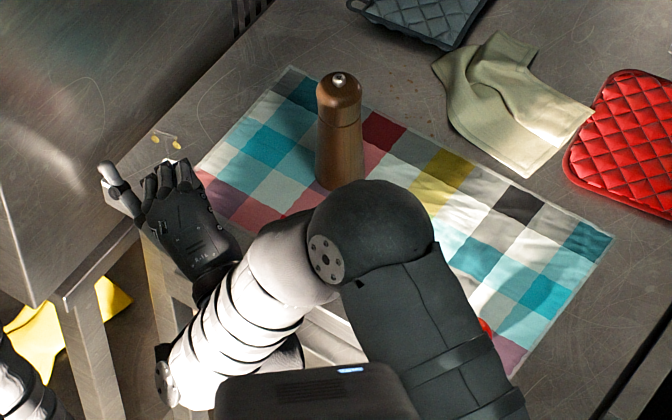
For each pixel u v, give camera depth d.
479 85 2.013
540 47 2.061
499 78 2.002
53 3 1.722
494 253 1.893
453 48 2.039
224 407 0.875
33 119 1.803
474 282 1.874
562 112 1.996
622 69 2.042
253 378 0.927
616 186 1.933
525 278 1.877
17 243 1.910
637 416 1.784
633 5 2.098
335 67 2.045
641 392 1.799
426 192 1.941
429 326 1.331
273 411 0.847
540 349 1.828
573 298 1.864
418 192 1.941
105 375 2.318
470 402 1.326
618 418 1.784
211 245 1.725
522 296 1.865
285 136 1.987
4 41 1.682
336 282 1.356
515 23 2.082
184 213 1.726
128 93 1.951
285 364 1.676
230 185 1.948
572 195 1.940
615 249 1.899
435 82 2.032
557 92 2.019
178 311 2.209
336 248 1.340
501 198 1.937
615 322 1.847
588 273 1.880
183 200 1.727
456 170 1.958
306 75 2.036
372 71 2.041
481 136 1.984
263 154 1.973
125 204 1.764
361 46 2.063
